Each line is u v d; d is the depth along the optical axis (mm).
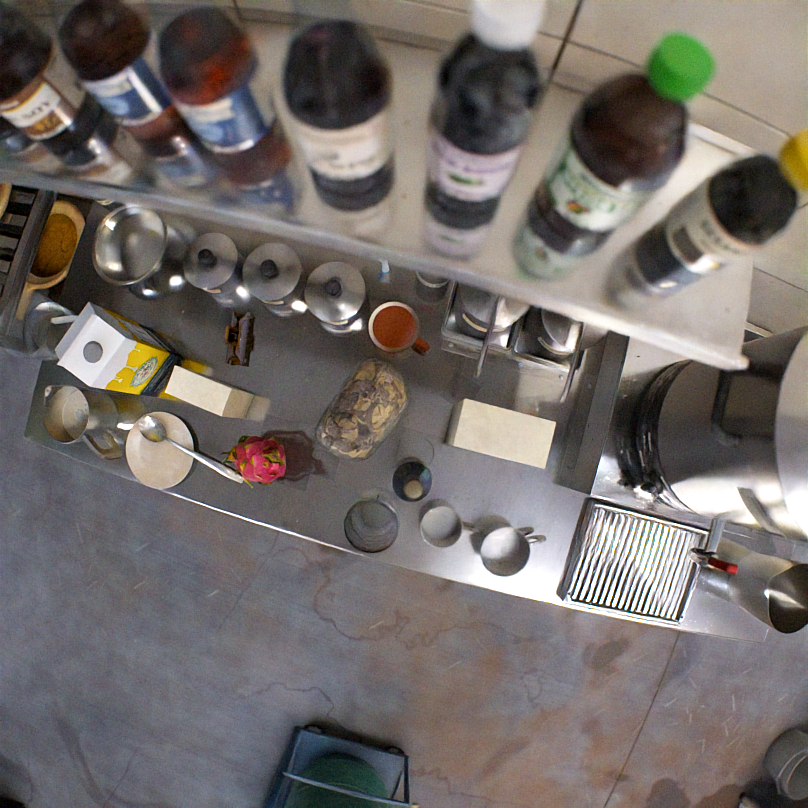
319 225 444
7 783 1822
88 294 1034
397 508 1019
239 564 1866
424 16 451
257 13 469
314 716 1845
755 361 567
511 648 1855
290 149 463
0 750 1829
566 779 1833
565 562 1014
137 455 1016
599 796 1829
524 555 965
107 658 1851
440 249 460
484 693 1849
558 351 920
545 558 1015
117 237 1018
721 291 458
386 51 467
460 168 376
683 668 1849
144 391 997
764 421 523
